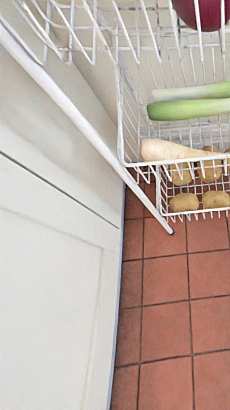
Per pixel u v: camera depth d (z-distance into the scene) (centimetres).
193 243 76.9
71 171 44.8
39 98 39.8
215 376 63.6
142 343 66.4
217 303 70.2
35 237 35.8
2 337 30.2
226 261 74.8
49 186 38.8
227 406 61.4
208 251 76.3
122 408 61.4
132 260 75.1
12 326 31.4
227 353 65.5
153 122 71.5
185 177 69.0
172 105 49.0
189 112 49.9
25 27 40.3
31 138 36.7
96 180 53.3
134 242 76.9
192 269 73.8
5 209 31.7
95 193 52.1
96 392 46.2
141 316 69.2
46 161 38.9
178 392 62.4
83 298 45.3
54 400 37.4
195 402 61.6
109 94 61.6
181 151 45.4
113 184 61.6
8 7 38.1
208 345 66.2
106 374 49.8
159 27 27.0
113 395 62.3
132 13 47.1
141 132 73.5
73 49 25.9
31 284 34.4
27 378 33.2
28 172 35.2
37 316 35.0
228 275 73.2
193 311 69.3
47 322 36.6
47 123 40.6
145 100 64.2
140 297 70.8
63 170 42.6
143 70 56.7
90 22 48.0
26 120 36.5
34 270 35.1
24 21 40.4
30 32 41.1
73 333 41.9
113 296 55.1
